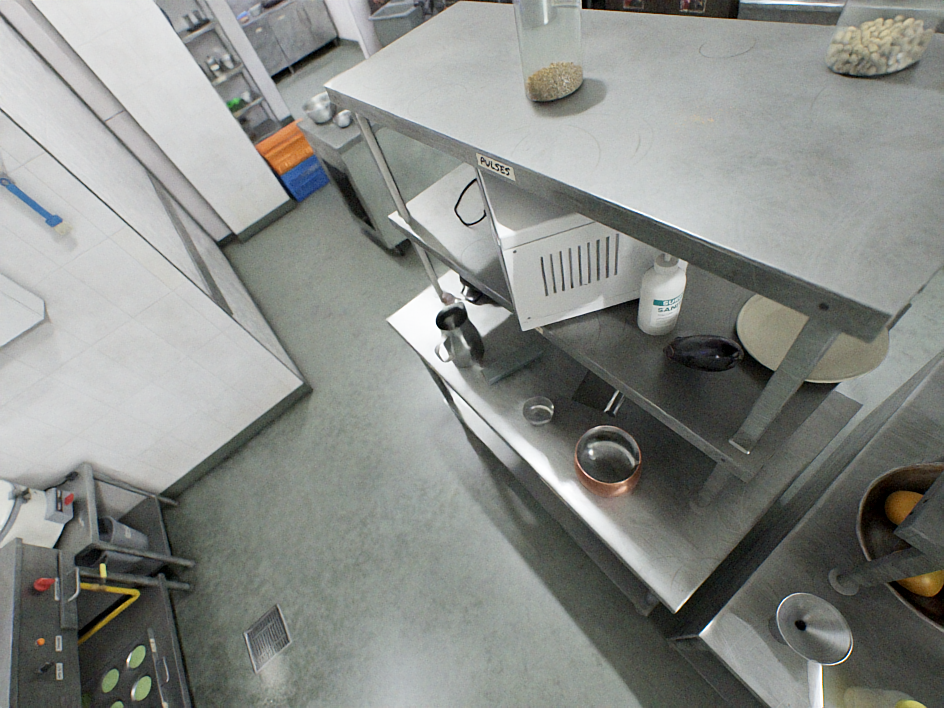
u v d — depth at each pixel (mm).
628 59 670
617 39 718
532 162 583
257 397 2432
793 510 1212
